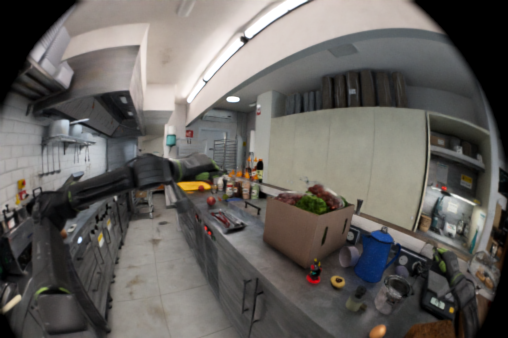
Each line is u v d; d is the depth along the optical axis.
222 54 1.437
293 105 2.274
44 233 0.138
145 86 1.918
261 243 0.824
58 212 0.200
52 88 0.341
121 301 1.161
